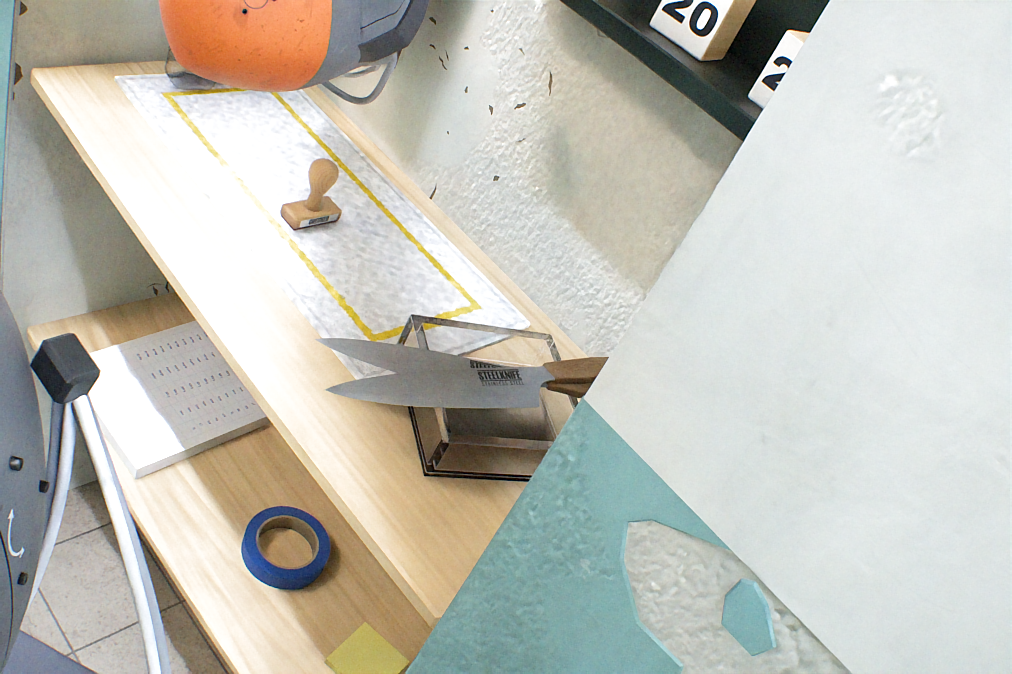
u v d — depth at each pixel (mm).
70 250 1182
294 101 1114
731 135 795
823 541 397
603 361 850
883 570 380
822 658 413
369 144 1116
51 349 218
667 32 713
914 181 334
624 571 485
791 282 380
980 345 331
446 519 725
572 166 923
